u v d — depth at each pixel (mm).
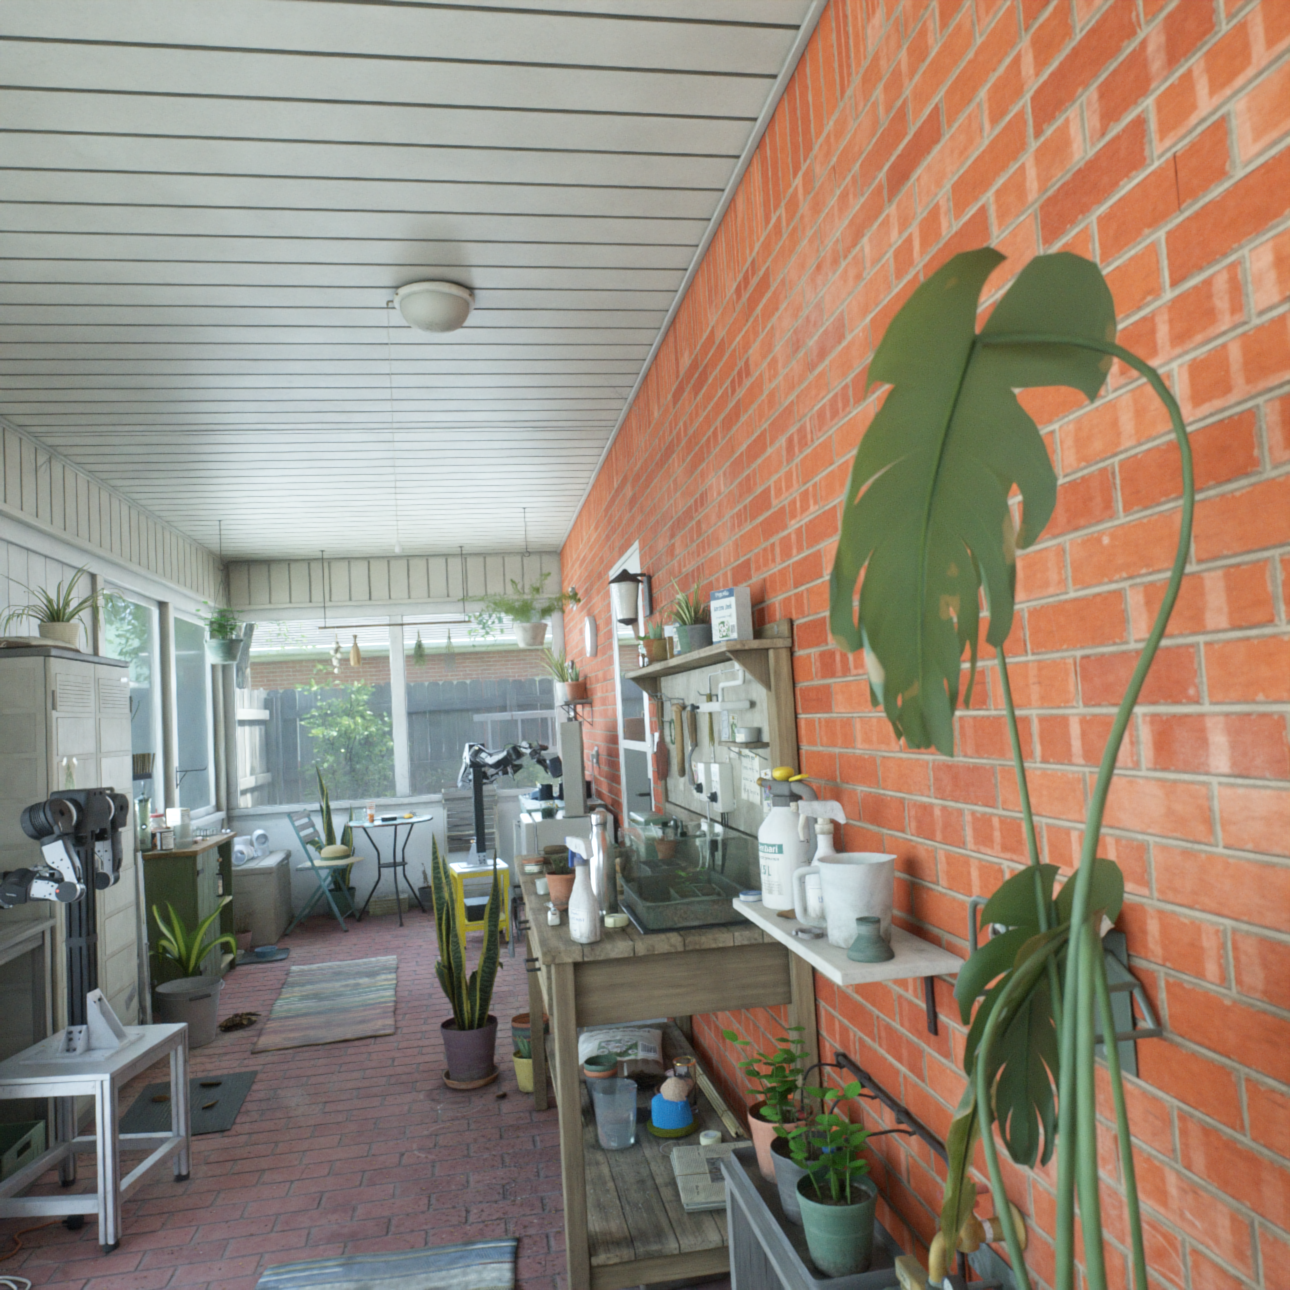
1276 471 895
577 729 5269
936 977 1618
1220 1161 1002
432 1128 3407
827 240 1936
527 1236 2660
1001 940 906
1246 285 918
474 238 2729
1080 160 1150
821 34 1913
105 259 2736
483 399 4106
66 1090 2738
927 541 709
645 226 2719
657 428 3719
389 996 5078
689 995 2198
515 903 3173
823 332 1980
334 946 6373
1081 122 1143
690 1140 2643
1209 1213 1020
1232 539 946
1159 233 1029
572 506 6296
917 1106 1716
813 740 2156
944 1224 918
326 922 7185
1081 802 1204
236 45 1911
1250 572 926
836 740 2018
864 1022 1941
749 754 2525
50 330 3166
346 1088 3836
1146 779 1085
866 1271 1619
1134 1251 664
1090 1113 577
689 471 3225
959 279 614
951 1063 1586
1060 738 1241
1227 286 937
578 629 6858
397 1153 3225
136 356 3422
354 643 7268
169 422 4153
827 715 2073
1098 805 636
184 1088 3135
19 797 3410
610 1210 2296
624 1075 3118
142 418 4081
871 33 1689
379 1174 3083
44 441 4310
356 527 6544
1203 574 985
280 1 1803
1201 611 990
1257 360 906
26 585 4307
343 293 3024
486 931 3821
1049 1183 1315
